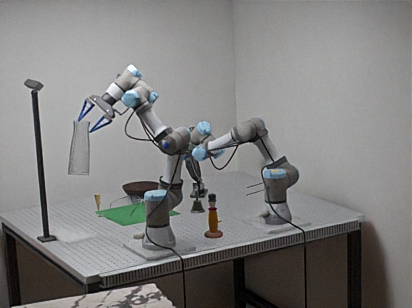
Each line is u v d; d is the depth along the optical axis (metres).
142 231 3.647
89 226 3.746
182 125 4.475
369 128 3.717
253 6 4.333
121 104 4.290
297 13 4.033
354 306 3.828
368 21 3.624
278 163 3.696
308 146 4.111
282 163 3.704
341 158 3.911
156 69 4.349
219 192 4.193
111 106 3.418
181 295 4.649
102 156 4.289
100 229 3.698
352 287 3.814
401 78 3.505
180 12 4.359
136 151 4.374
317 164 4.071
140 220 3.797
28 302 4.233
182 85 4.435
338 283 4.066
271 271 4.549
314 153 4.078
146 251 3.349
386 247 3.736
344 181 3.916
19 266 4.179
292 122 4.193
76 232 3.669
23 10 3.975
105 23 4.177
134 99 3.292
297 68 4.095
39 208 4.051
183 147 3.404
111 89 3.414
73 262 3.308
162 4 4.304
